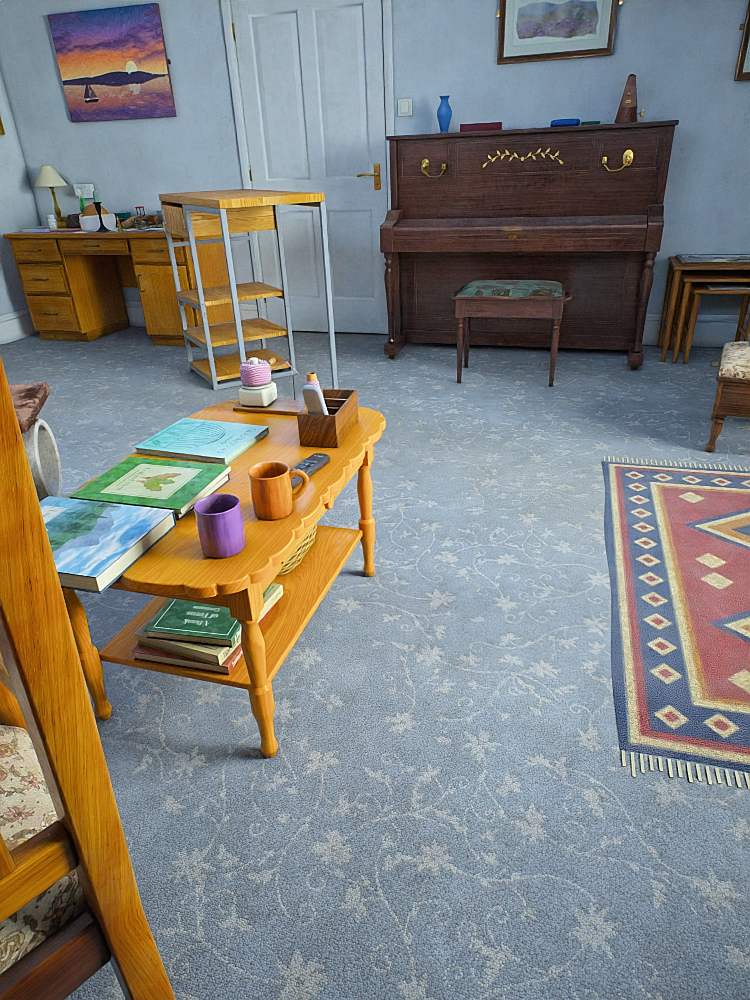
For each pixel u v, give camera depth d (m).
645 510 2.283
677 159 3.715
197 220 3.328
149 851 1.226
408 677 1.604
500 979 1.017
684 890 1.127
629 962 1.032
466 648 1.690
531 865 1.174
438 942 1.067
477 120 3.912
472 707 1.510
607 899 1.118
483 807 1.280
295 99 4.157
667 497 2.361
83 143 4.688
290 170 4.360
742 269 3.498
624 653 1.645
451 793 1.310
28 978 0.656
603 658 1.638
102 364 4.254
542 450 2.781
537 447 2.811
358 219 4.374
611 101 3.683
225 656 1.397
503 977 1.019
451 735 1.440
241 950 1.068
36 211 5.030
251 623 1.230
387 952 1.057
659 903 1.109
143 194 4.729
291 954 1.060
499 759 1.379
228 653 1.407
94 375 4.036
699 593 1.852
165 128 4.471
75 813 0.583
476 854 1.196
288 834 1.245
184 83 4.304
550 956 1.043
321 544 1.849
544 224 3.517
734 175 3.673
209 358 3.603
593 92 3.688
